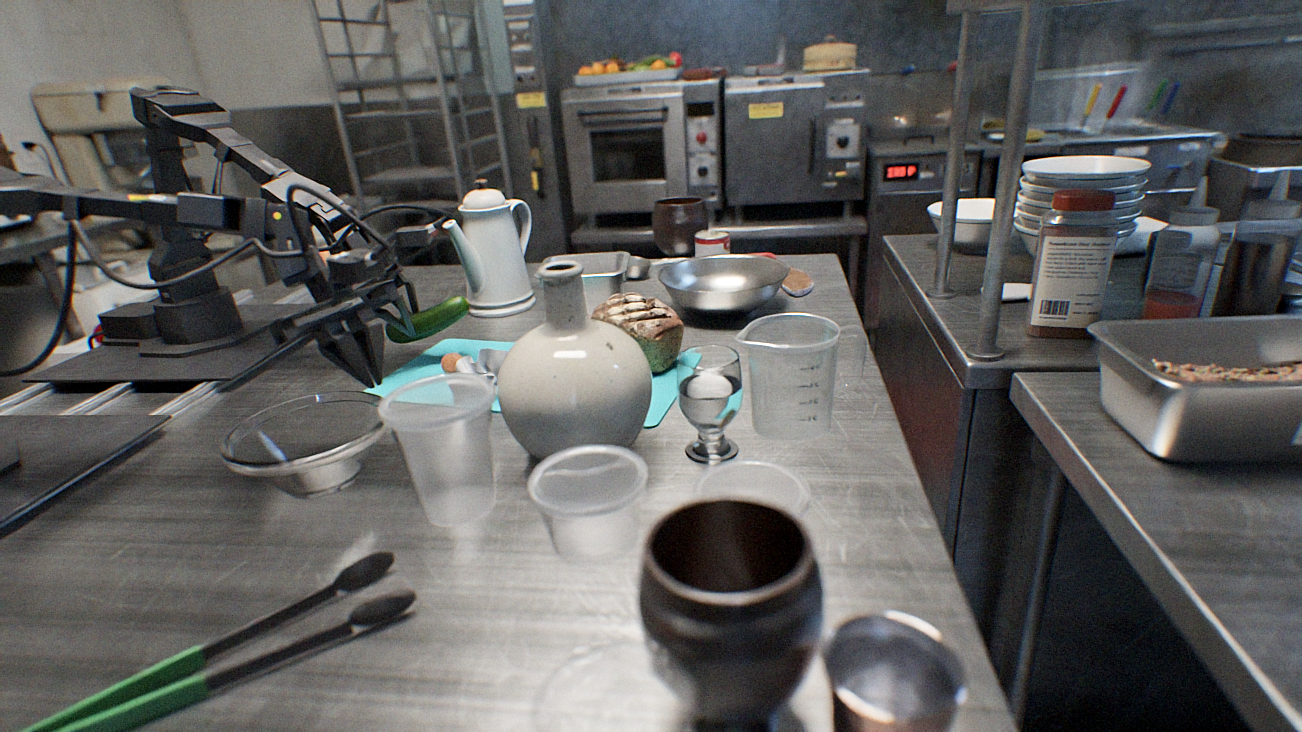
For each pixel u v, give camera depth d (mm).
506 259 1381
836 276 1497
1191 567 579
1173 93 2596
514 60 2838
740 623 412
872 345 3194
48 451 945
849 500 759
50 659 632
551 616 630
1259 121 3204
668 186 2995
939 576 643
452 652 600
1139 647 1111
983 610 1125
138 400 1147
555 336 783
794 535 485
